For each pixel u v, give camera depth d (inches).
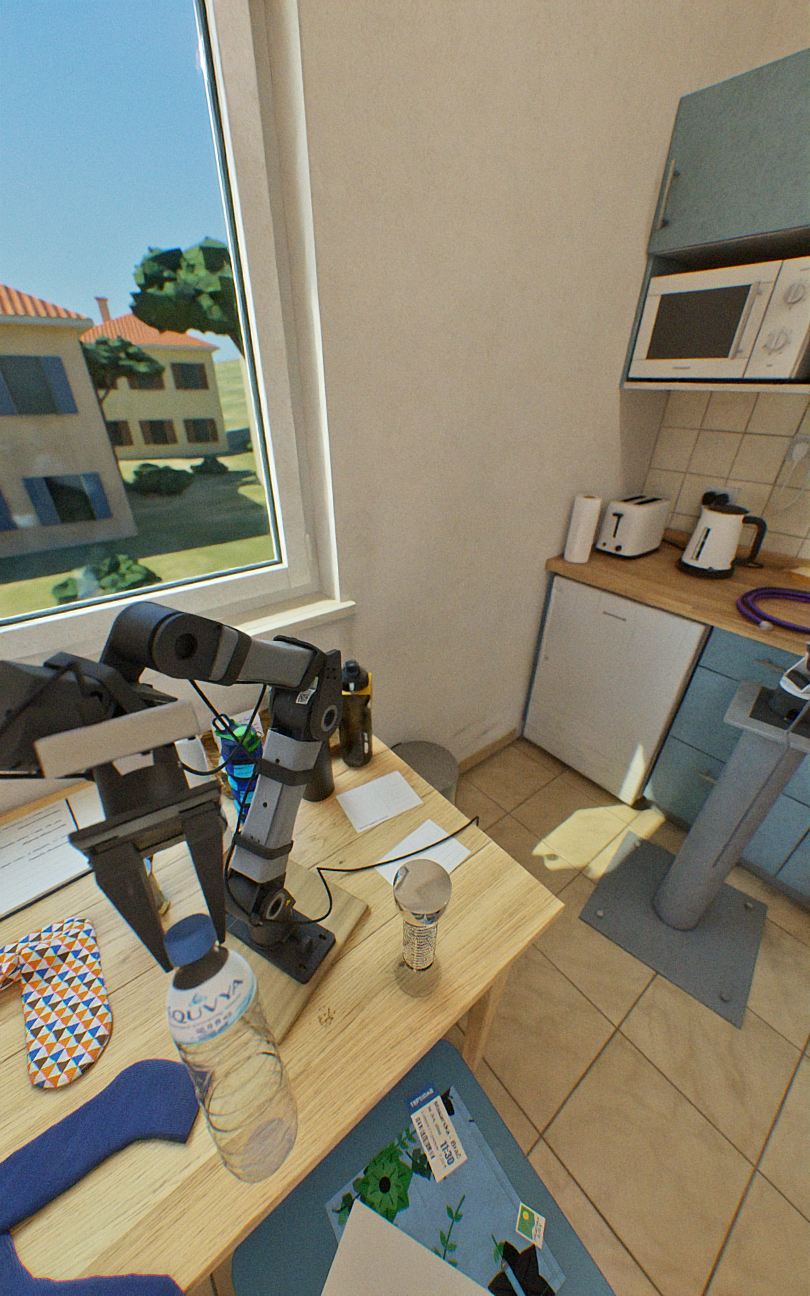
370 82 30.83
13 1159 19.57
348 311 36.17
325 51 28.75
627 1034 48.37
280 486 41.82
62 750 11.04
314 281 34.14
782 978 53.05
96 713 11.71
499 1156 28.02
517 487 57.54
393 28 30.37
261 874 23.31
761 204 45.37
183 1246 17.85
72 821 34.24
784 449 61.82
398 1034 23.68
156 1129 20.38
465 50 33.51
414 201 35.74
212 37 28.09
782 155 43.27
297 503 43.53
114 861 12.45
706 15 45.17
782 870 58.34
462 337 43.53
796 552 64.45
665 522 70.00
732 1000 50.69
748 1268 35.69
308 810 35.84
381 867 31.71
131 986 25.42
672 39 43.94
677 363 55.71
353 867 31.71
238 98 29.39
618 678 66.25
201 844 13.34
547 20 36.16
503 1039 47.91
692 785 64.02
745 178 45.62
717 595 57.51
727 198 47.07
